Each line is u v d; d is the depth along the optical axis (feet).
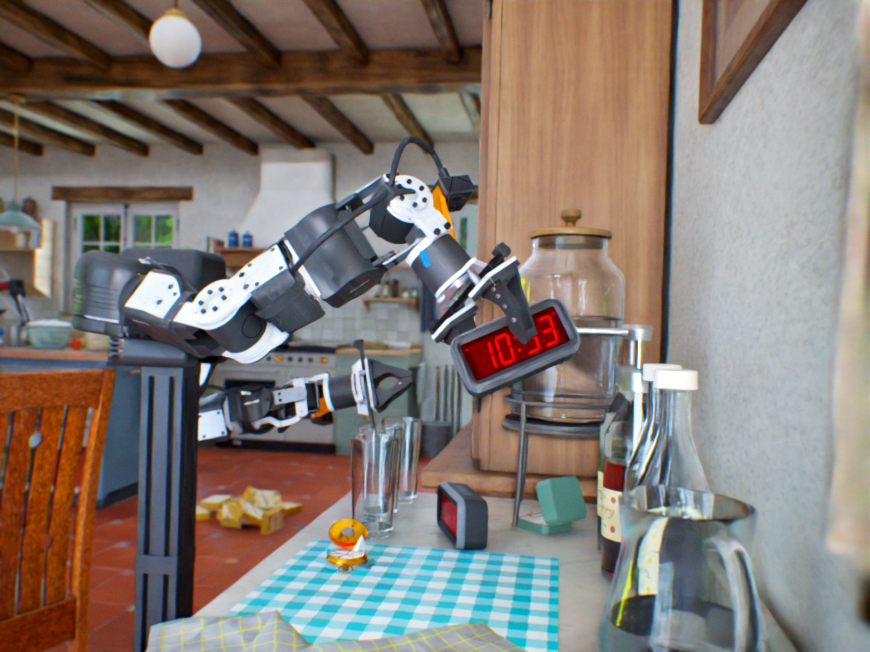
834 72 1.818
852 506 0.502
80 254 24.868
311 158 22.244
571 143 4.455
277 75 15.266
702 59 3.254
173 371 3.516
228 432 4.190
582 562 3.047
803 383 1.970
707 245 3.316
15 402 5.682
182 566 3.572
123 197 24.236
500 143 4.522
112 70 15.855
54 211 24.662
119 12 12.958
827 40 1.875
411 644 2.161
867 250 0.498
